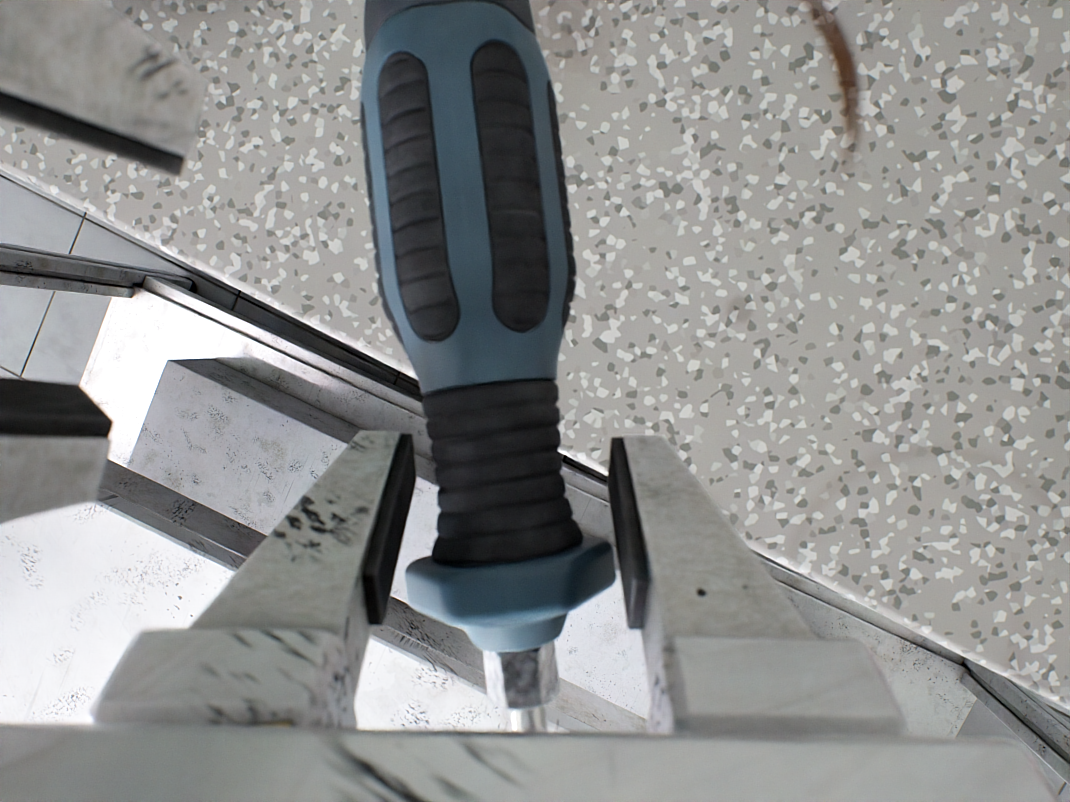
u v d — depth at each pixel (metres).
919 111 0.170
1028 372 0.171
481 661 0.360
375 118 0.105
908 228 0.172
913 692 0.922
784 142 0.173
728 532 0.095
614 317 0.181
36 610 0.354
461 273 0.098
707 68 0.174
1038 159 0.167
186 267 1.151
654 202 0.178
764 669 0.073
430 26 0.100
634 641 0.856
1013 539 0.174
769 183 0.175
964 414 0.173
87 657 0.353
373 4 0.108
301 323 1.135
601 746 0.057
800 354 0.177
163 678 0.071
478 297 0.098
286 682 0.071
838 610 0.926
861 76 0.170
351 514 0.097
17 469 0.063
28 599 0.354
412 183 0.099
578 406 0.184
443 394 0.103
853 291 0.174
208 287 1.149
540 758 0.056
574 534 0.105
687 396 0.180
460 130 0.099
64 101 0.055
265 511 0.898
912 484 0.176
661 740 0.058
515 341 0.101
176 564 0.344
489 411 0.101
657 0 0.174
